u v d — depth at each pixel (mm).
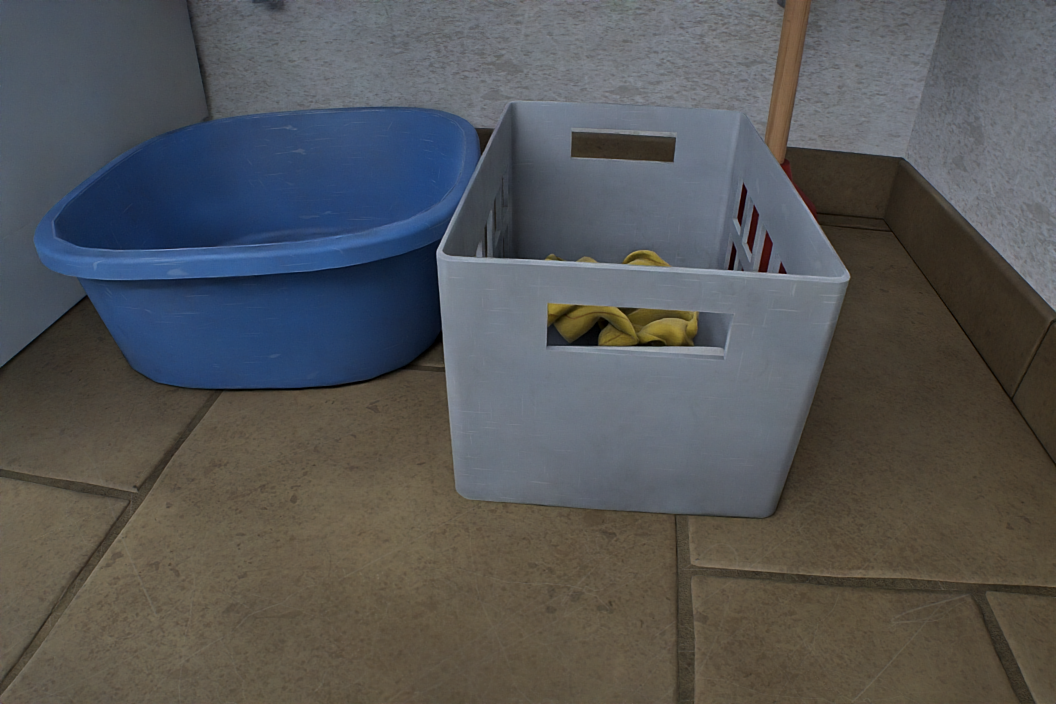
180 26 732
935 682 310
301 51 771
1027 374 471
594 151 787
